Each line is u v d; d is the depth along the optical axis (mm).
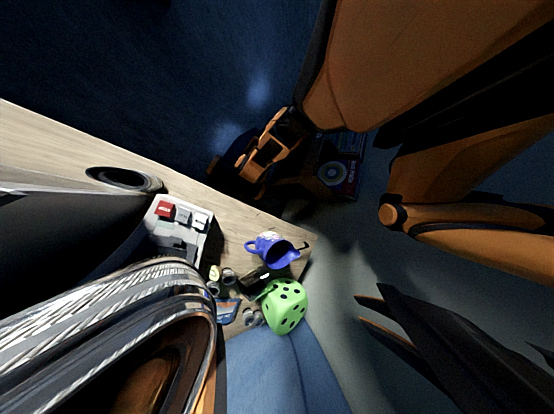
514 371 148
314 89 212
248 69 1009
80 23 672
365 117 209
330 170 781
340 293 514
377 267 441
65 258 189
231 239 348
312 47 199
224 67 910
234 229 349
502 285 334
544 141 394
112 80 684
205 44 853
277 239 307
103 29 690
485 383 147
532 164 382
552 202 352
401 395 376
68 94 648
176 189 249
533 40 190
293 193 1336
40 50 639
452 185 234
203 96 846
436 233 220
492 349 154
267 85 1128
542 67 189
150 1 757
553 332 314
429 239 226
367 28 157
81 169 193
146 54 732
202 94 842
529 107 205
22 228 146
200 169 943
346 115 220
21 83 625
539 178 370
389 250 432
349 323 449
